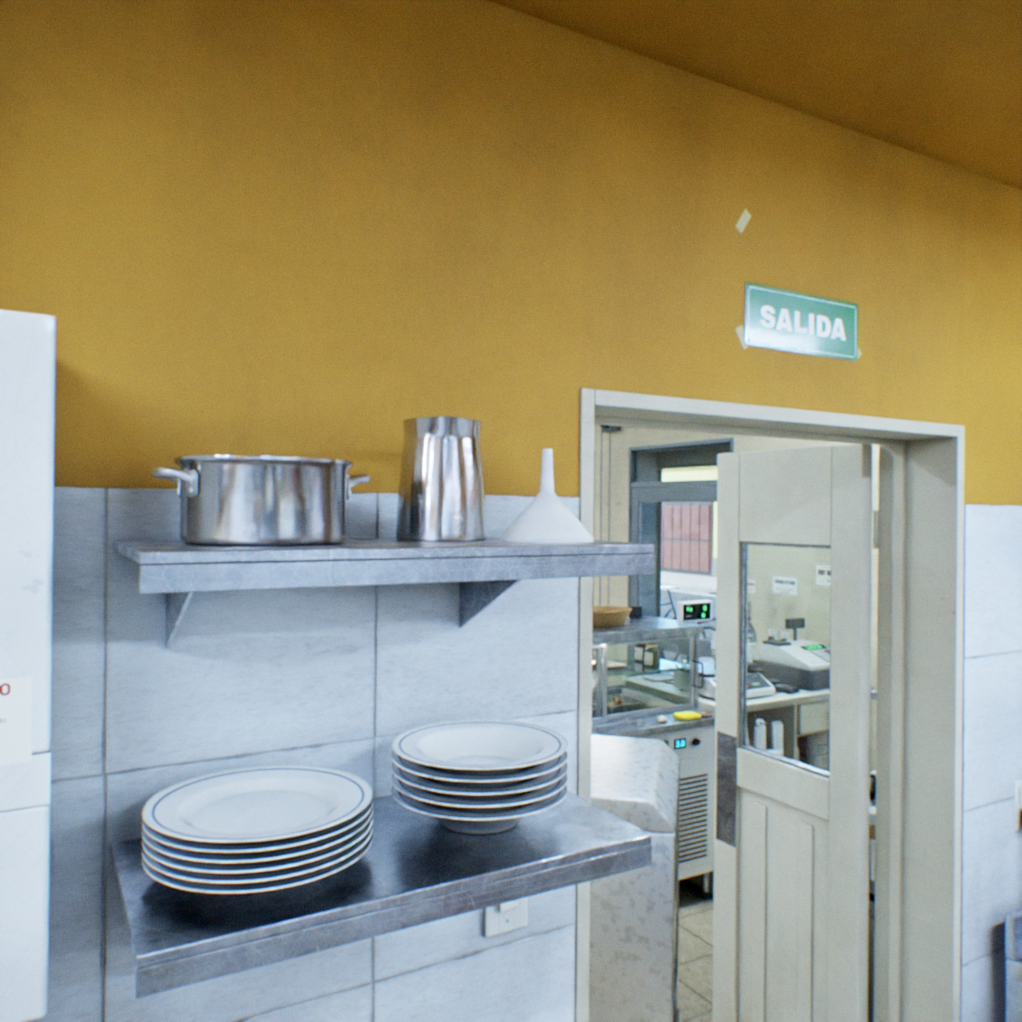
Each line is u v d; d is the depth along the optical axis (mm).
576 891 1295
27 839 736
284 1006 1066
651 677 4695
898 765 1881
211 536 828
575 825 1030
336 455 1104
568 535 1016
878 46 1323
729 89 1453
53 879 936
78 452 953
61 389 944
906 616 1881
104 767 963
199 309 1018
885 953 1919
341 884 862
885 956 1919
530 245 1252
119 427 974
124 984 973
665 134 1382
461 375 1195
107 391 967
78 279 952
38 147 932
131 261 980
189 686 1008
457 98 1191
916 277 1714
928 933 1828
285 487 834
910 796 1868
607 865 971
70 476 949
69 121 947
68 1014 944
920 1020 1842
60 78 943
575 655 1288
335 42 1102
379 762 1129
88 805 954
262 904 817
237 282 1040
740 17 1249
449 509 1005
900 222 1688
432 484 1005
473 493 1023
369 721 1122
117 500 968
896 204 1681
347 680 1106
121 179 974
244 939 766
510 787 969
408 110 1153
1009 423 1883
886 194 1666
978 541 1815
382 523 1130
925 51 1336
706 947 3562
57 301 942
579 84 1296
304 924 794
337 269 1104
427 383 1169
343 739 1104
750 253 1479
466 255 1199
